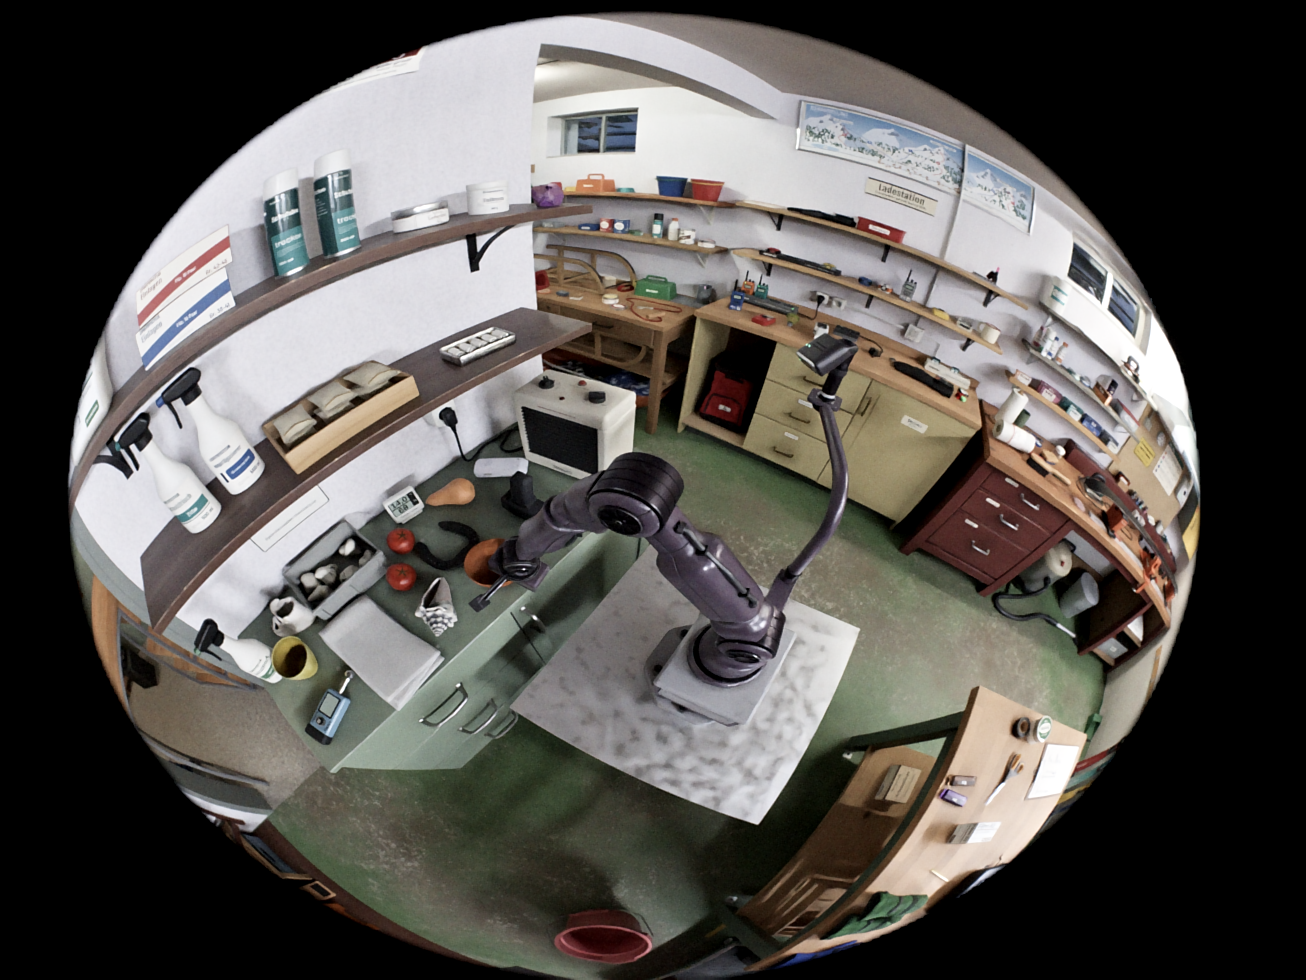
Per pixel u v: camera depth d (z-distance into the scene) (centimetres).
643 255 213.7
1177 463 57.2
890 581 179.0
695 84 67.5
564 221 219.3
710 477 222.6
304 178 28.4
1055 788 34.9
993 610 164.2
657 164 159.2
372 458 79.4
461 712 84.9
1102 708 92.3
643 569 94.1
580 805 108.6
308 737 49.5
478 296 77.8
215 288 23.5
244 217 24.8
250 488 45.7
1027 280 98.2
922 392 142.0
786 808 106.7
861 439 175.8
